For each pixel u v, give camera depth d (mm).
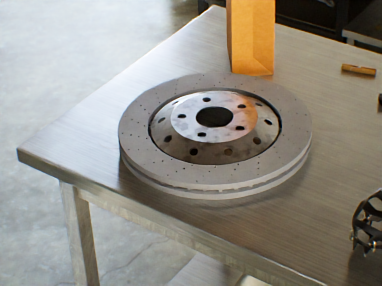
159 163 1699
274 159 1693
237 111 1793
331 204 1640
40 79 3636
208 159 1701
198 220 1621
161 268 2763
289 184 1689
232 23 1910
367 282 1483
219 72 2004
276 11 3664
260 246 1561
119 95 1949
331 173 1709
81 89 3566
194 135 1736
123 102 1927
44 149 1807
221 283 2394
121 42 3839
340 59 2025
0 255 2838
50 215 2979
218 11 2223
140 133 1776
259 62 1975
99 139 1826
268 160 1692
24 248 2859
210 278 2410
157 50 2089
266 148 1728
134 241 2863
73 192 1869
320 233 1581
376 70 1984
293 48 2071
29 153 1800
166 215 1639
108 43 3837
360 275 1497
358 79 1958
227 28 2037
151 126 1800
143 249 2832
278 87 1885
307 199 1653
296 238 1573
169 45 2105
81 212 1913
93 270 2020
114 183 1713
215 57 2054
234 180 1650
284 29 2140
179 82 1914
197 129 1751
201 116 1874
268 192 1674
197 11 4024
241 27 1920
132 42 3835
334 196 1657
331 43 2081
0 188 3100
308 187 1680
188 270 2437
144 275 2742
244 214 1628
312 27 3559
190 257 2795
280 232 1587
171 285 2396
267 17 1908
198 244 1726
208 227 1605
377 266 1511
